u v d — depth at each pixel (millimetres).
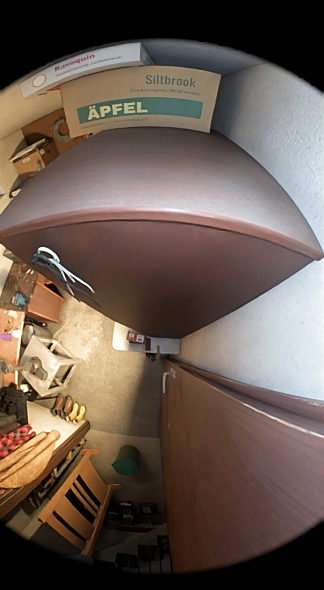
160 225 118
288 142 89
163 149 144
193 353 745
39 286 1370
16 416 777
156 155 133
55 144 896
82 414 1479
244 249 134
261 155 170
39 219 93
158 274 203
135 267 188
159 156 131
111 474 1232
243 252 139
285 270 155
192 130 242
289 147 94
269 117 84
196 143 172
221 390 238
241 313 330
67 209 93
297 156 90
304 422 68
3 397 796
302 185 110
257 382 231
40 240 125
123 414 1580
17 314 1160
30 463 404
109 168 117
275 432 87
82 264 180
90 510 506
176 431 545
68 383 1646
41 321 1873
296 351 154
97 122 205
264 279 186
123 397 1652
